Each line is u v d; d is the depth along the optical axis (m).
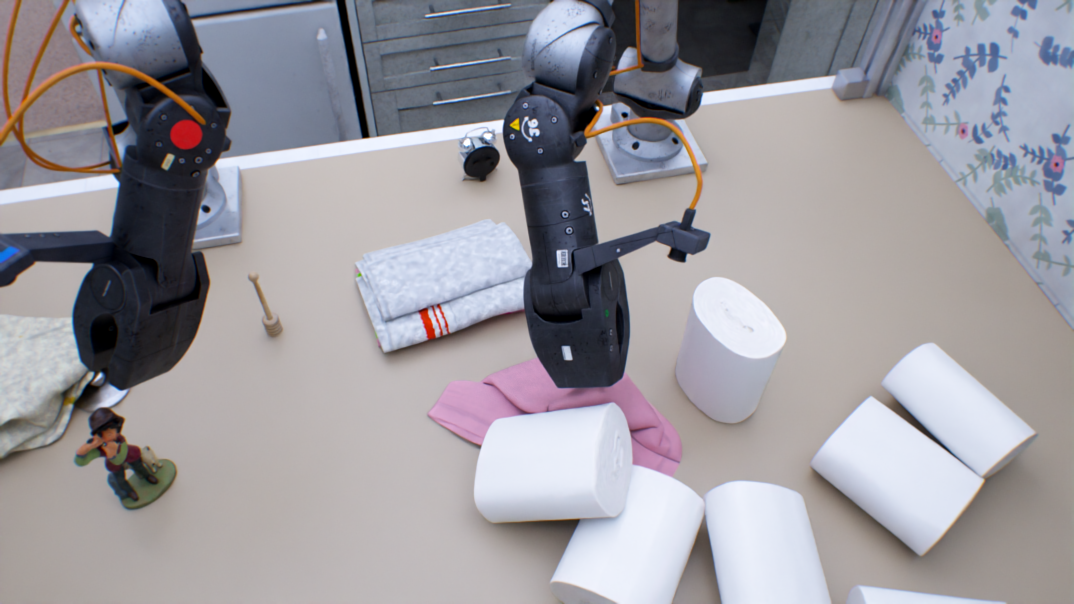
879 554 0.806
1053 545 0.814
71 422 0.886
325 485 0.845
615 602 0.703
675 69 1.047
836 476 0.812
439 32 1.877
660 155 1.139
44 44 0.742
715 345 0.811
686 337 0.871
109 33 0.554
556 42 0.691
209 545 0.801
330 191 1.122
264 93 1.818
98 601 0.764
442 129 1.214
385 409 0.904
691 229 0.670
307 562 0.793
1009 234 1.069
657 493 0.767
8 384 0.851
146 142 0.602
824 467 0.819
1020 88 1.008
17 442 0.843
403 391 0.919
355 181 1.136
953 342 0.975
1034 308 1.011
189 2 1.609
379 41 1.851
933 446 0.815
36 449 0.864
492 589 0.779
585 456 0.731
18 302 0.991
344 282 1.019
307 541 0.806
